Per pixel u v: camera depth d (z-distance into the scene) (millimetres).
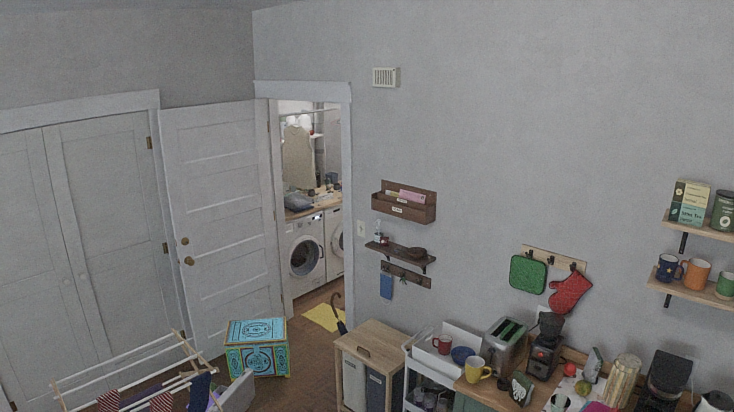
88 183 2527
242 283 3430
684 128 1451
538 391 1793
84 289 2613
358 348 2534
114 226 2714
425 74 2227
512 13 1822
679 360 1491
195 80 2919
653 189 1590
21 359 2340
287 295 3882
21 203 2226
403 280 2658
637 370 1555
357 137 2677
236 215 3268
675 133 1480
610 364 1837
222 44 3006
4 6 1690
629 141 1617
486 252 2234
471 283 2346
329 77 2718
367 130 2606
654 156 1559
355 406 2700
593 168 1751
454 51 2076
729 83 1291
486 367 1833
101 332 2749
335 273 4656
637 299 1727
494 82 1975
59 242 2438
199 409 1698
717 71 1311
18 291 2276
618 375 1597
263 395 2988
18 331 2310
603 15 1556
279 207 3605
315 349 3524
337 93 2677
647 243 1652
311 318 3955
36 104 2150
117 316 2836
